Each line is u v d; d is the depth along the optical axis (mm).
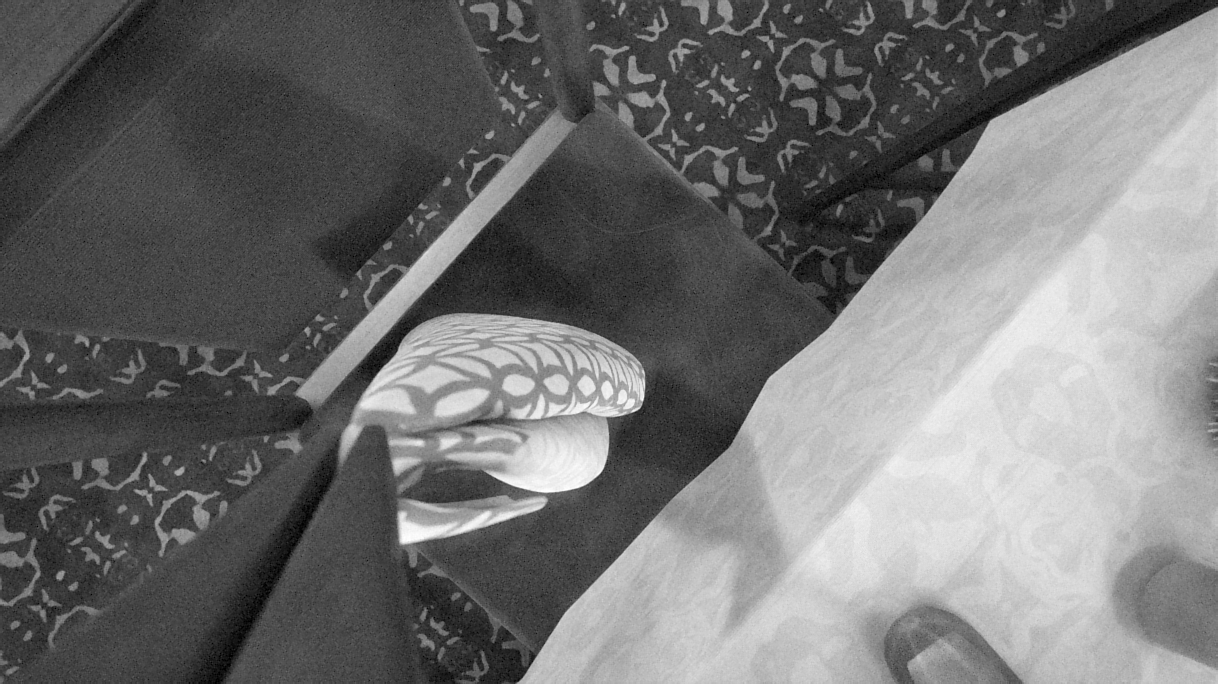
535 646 553
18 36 183
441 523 120
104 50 218
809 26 1043
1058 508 284
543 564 551
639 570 421
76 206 233
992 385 283
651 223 555
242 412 475
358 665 62
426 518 117
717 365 557
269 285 369
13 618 992
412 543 550
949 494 282
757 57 1039
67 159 220
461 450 132
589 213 553
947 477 282
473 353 164
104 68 217
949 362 297
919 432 283
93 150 224
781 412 420
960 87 1052
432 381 132
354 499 87
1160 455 286
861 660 280
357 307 1013
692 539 388
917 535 281
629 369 310
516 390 163
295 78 272
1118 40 421
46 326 264
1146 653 285
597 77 1029
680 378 556
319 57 274
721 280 557
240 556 77
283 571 82
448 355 160
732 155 1037
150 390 1000
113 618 68
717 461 468
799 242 1041
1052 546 284
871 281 477
